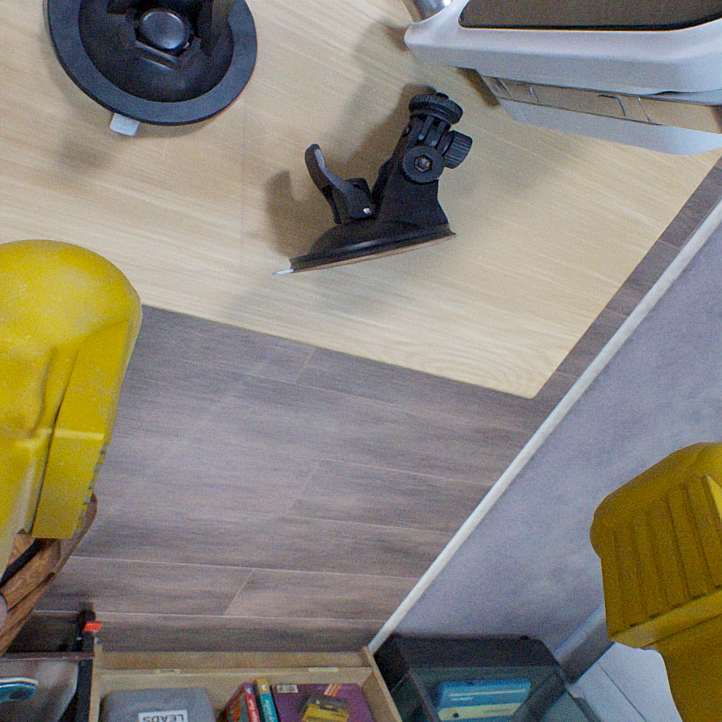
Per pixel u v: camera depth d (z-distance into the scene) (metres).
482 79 0.268
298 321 0.304
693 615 0.105
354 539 1.481
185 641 1.500
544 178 0.302
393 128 0.268
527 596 1.836
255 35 0.226
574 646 2.021
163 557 1.333
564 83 0.204
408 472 1.414
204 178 0.256
